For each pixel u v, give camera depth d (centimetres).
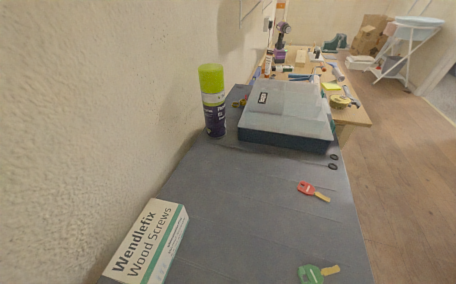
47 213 17.5
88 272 23.3
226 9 52.8
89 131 20.0
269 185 31.4
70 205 19.5
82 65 18.1
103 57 20.0
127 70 23.4
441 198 129.9
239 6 64.2
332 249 23.4
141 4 23.6
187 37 35.5
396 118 211.3
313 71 111.8
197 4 36.9
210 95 34.0
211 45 47.2
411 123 202.9
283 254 23.1
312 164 35.0
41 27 14.6
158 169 34.3
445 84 283.3
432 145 173.8
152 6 25.5
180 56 34.4
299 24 445.8
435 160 158.6
